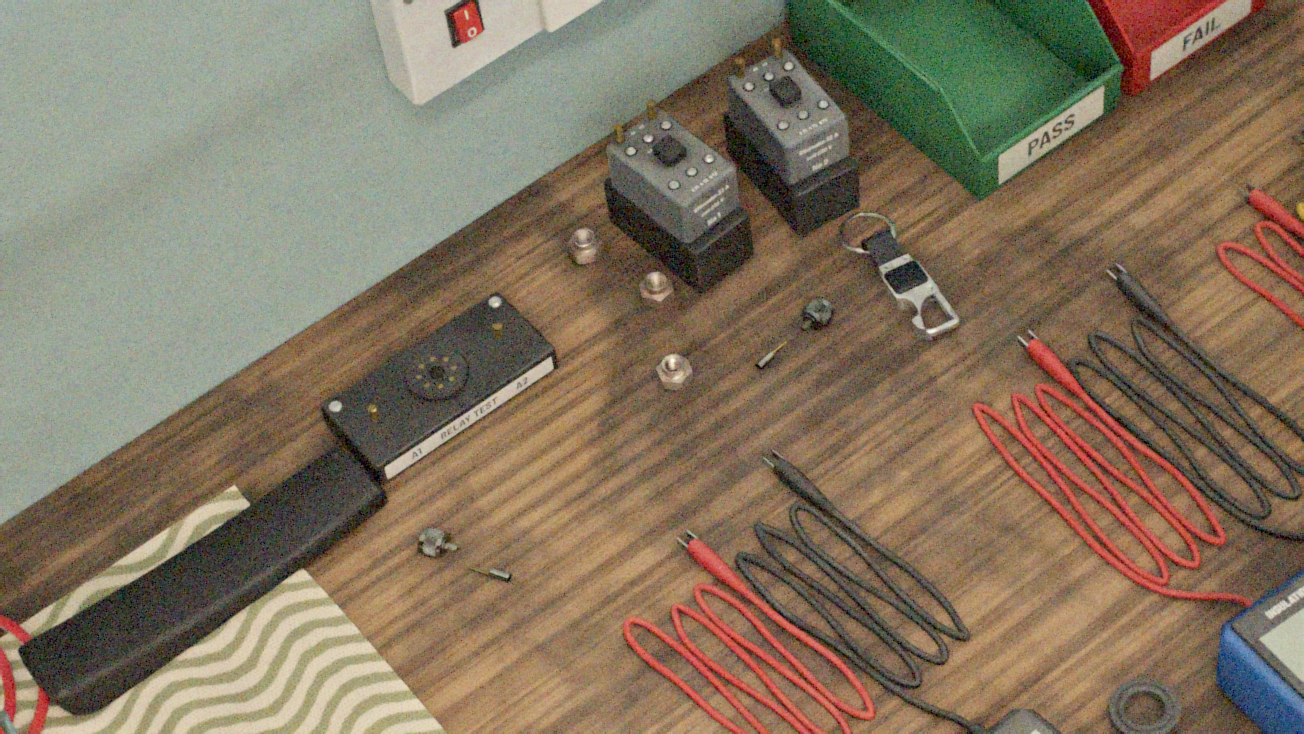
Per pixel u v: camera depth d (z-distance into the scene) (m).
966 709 1.577
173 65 1.570
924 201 1.791
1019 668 1.589
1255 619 1.524
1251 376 1.689
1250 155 1.788
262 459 1.724
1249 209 1.763
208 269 1.692
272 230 1.706
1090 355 1.710
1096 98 1.797
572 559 1.660
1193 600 1.604
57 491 1.725
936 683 1.589
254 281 1.725
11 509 1.715
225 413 1.747
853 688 1.592
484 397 1.712
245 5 1.576
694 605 1.634
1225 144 1.795
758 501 1.672
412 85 1.657
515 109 1.779
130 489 1.721
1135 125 1.811
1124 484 1.654
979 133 1.816
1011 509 1.651
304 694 1.623
